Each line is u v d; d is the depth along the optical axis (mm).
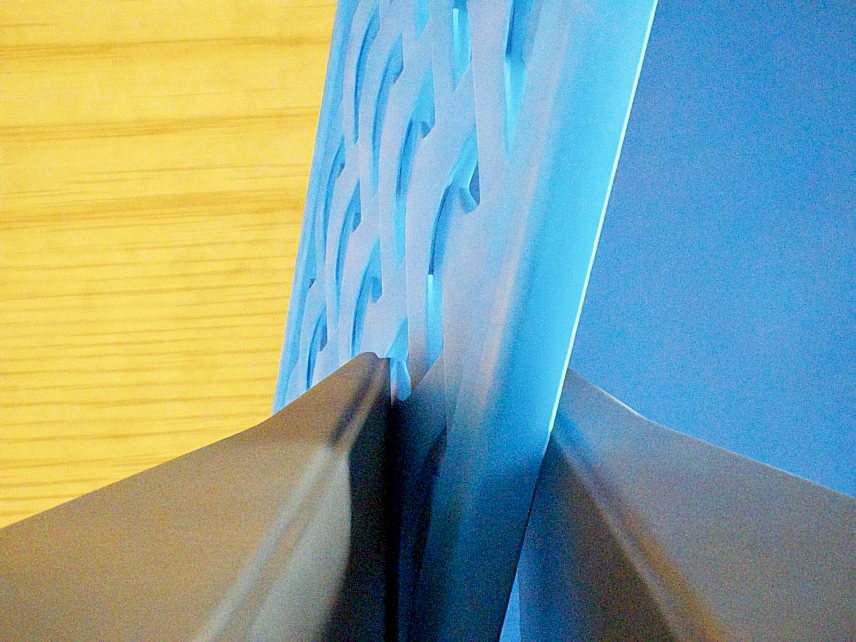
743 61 190
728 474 73
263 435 83
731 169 196
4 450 200
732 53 189
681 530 63
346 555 80
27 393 197
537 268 76
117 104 182
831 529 63
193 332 198
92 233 189
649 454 77
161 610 53
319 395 95
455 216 101
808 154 197
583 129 73
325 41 184
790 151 197
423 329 106
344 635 79
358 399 95
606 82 72
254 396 203
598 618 69
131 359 197
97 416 200
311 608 67
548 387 79
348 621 81
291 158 190
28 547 61
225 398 203
